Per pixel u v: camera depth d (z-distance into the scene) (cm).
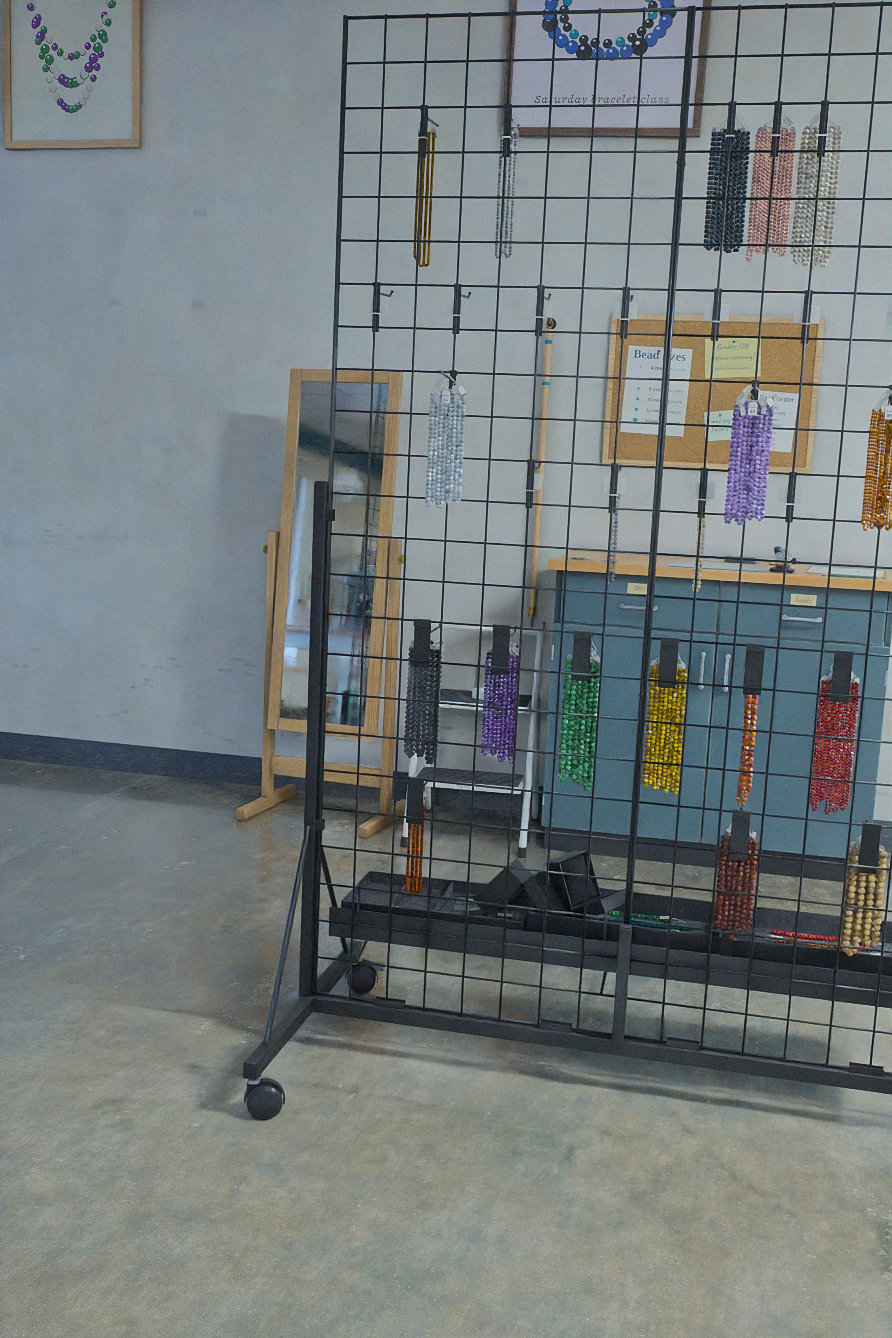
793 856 392.4
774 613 376.9
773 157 221.6
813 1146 235.3
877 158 396.2
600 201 415.8
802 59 396.9
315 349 443.2
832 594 372.6
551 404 428.3
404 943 258.4
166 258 450.3
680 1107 247.3
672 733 242.2
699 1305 188.8
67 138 450.4
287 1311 183.1
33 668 484.1
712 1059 245.5
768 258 407.1
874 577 227.6
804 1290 193.5
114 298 456.6
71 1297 183.9
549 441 430.1
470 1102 245.4
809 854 384.4
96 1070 250.8
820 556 416.3
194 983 293.8
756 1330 183.9
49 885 354.0
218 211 443.9
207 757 473.2
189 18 436.7
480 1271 194.3
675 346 415.9
